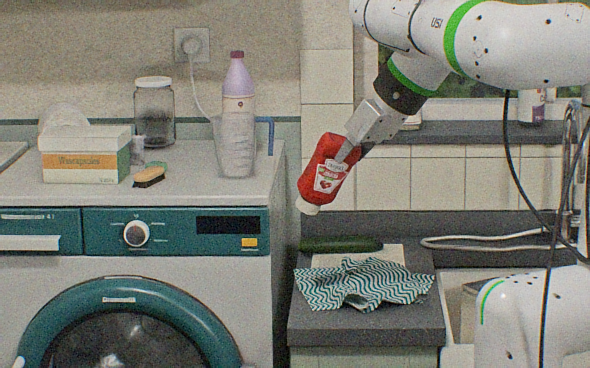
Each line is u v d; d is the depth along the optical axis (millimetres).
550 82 1761
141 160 2664
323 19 2871
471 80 5240
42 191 2459
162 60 2918
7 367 2522
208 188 2457
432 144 2923
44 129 2718
